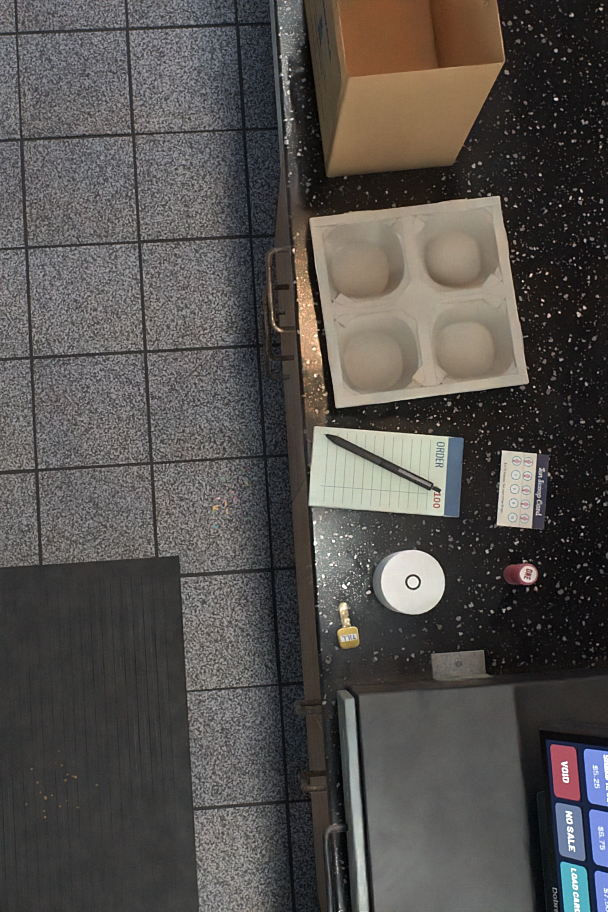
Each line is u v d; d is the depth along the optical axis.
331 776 1.272
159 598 2.049
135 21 2.156
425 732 1.179
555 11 1.375
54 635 2.034
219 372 2.099
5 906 1.983
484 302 1.289
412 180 1.345
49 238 2.106
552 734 1.079
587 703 1.191
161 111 2.141
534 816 1.177
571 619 1.303
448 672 1.287
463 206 1.295
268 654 2.053
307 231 1.332
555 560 1.309
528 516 1.311
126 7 2.160
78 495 2.063
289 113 1.345
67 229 2.110
